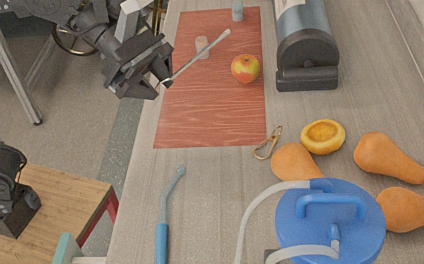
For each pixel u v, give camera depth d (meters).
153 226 0.728
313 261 0.440
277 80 0.918
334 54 0.865
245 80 0.945
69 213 0.981
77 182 1.045
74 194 1.019
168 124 0.901
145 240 0.710
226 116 0.898
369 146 0.717
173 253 0.687
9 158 0.883
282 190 0.750
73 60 2.786
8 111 2.486
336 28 1.084
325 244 0.447
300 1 0.945
